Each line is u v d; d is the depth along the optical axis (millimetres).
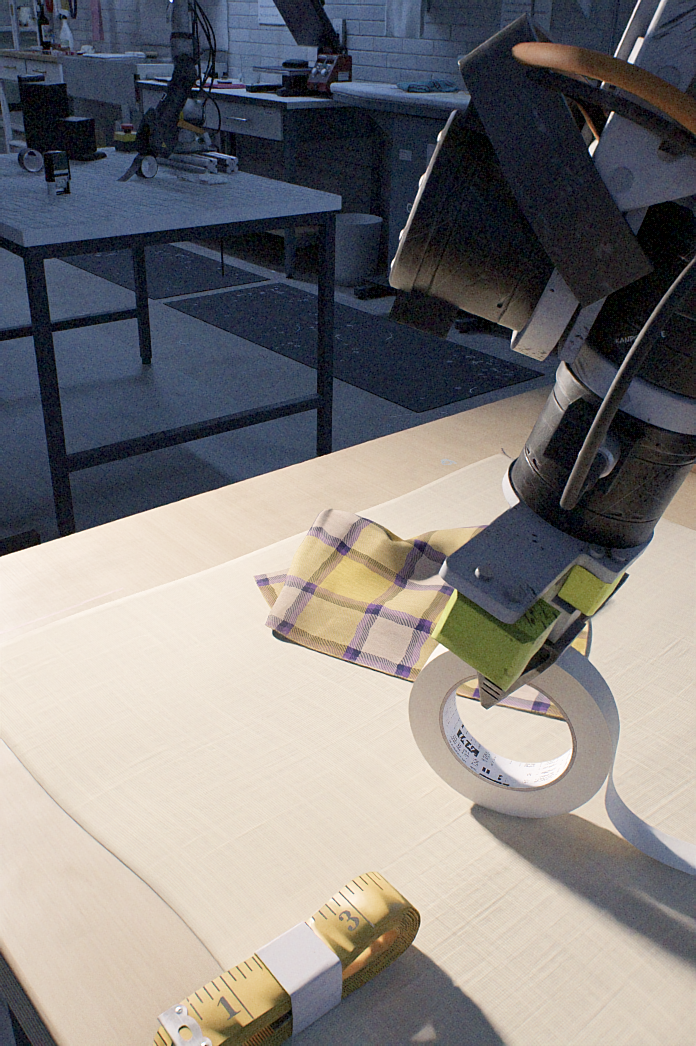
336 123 4763
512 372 3680
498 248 286
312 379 3569
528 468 339
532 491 337
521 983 347
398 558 572
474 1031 331
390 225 4334
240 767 442
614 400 233
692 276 224
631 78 240
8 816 413
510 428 812
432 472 731
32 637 528
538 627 295
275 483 707
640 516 328
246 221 2430
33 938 359
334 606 538
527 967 353
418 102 3939
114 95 5704
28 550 612
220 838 404
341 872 390
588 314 291
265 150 5755
